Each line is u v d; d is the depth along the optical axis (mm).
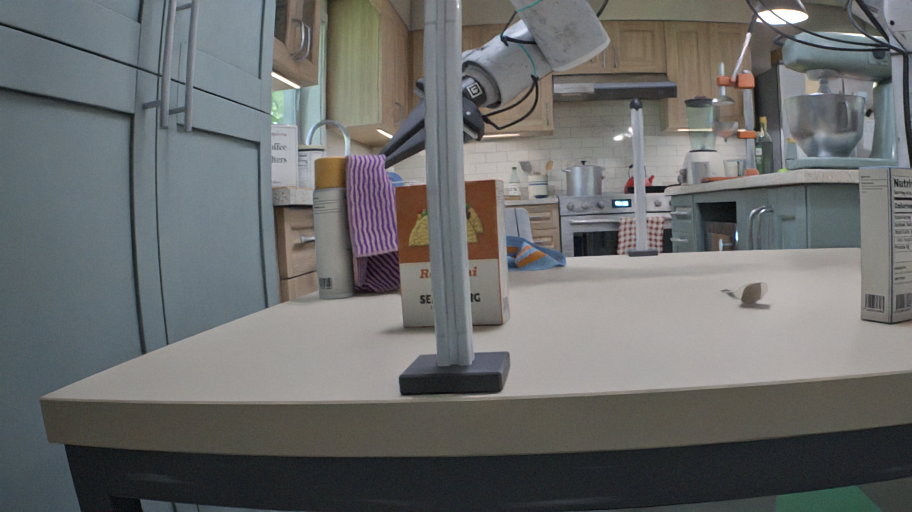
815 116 1609
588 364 456
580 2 958
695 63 4577
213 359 503
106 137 628
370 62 3500
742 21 4548
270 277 1206
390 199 926
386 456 384
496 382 391
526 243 1222
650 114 4906
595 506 405
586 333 571
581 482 402
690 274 1022
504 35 1009
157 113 745
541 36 976
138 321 718
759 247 1817
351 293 923
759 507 724
